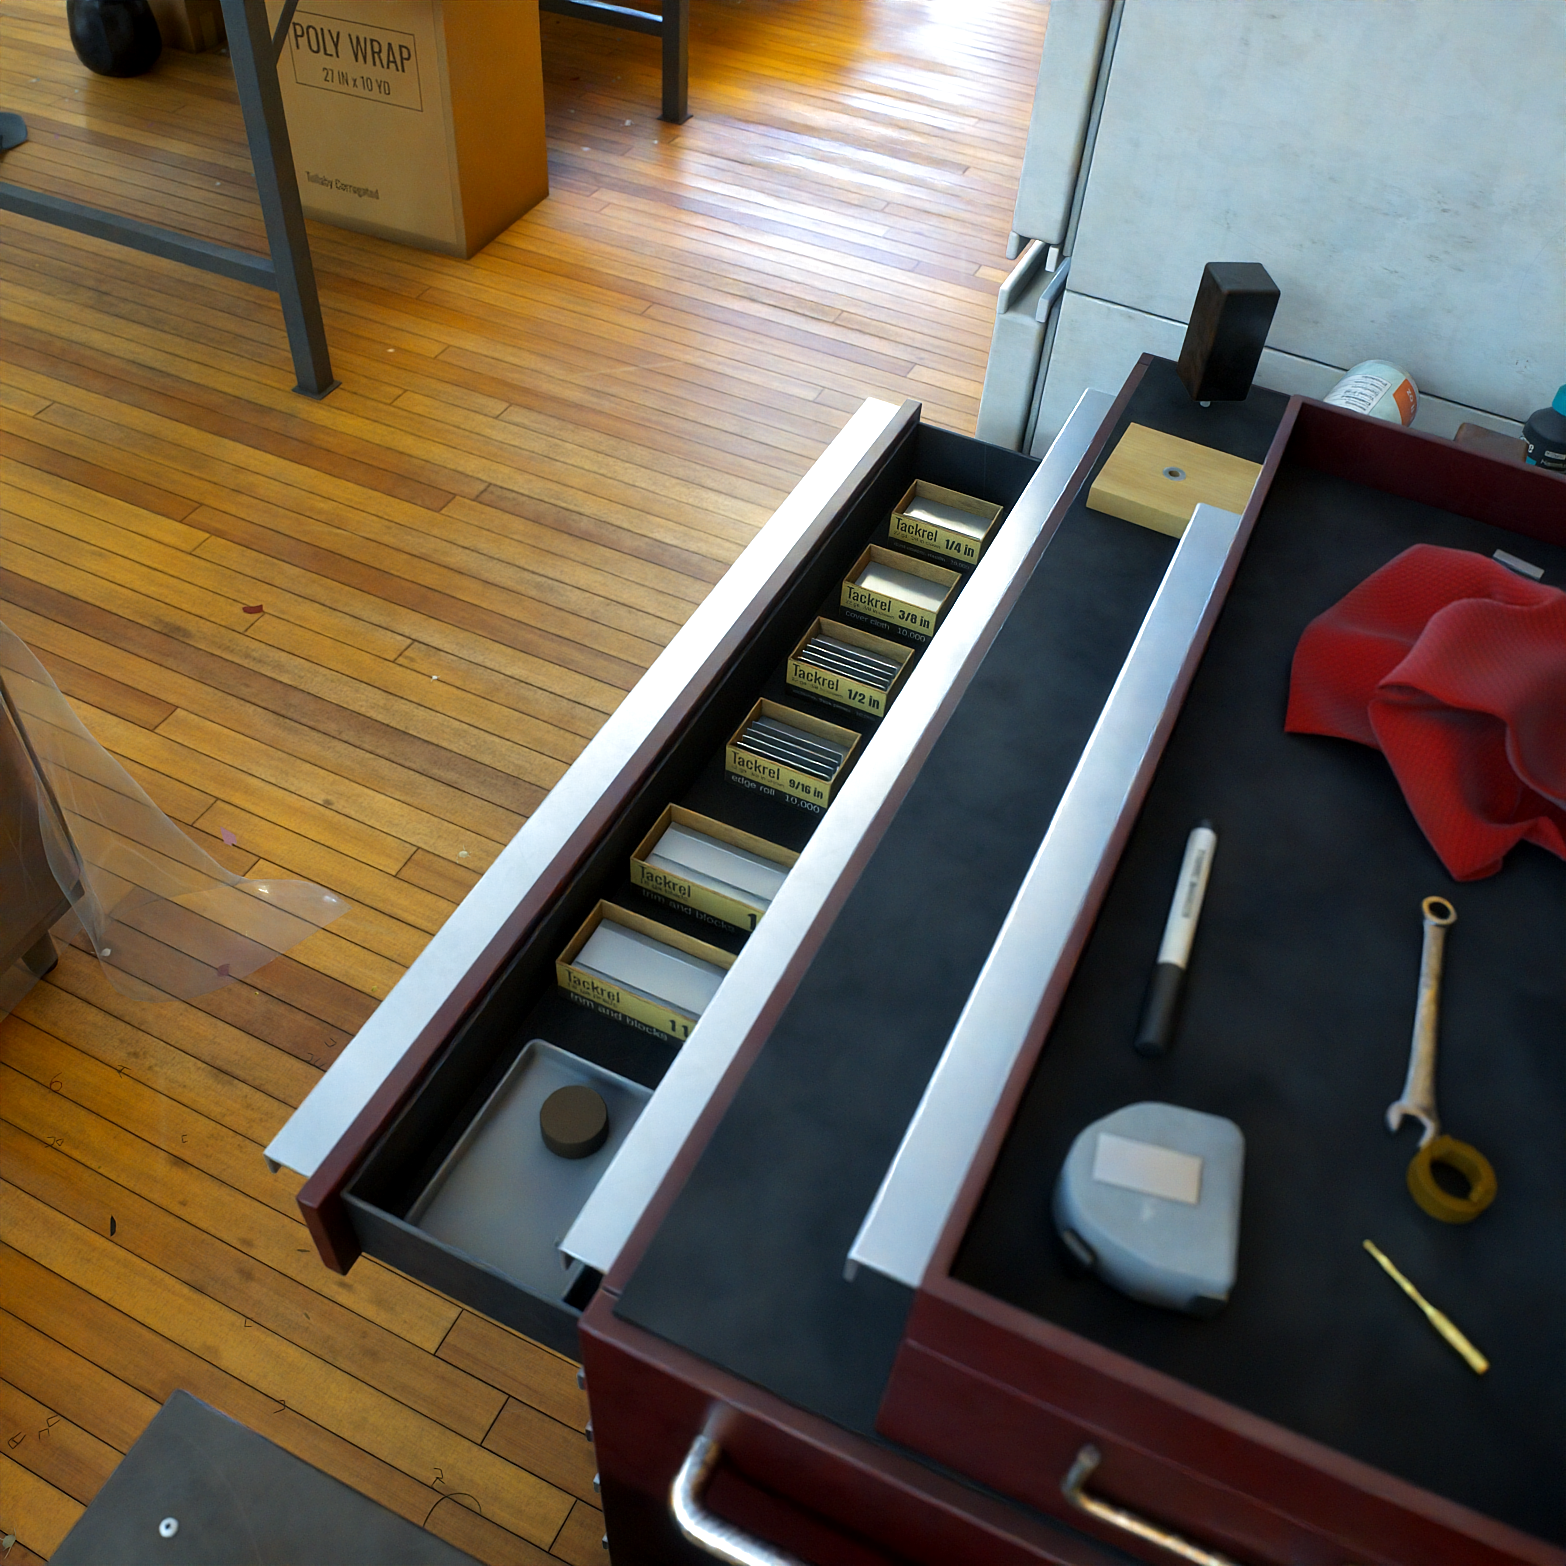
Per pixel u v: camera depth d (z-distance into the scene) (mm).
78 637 2265
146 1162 1677
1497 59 1058
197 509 2497
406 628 2320
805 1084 737
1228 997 651
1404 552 853
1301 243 1215
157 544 2428
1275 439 878
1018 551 1091
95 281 2996
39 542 2416
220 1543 708
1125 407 1178
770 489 2622
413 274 3073
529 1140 903
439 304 2995
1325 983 659
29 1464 1443
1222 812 727
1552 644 742
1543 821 702
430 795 2085
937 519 1319
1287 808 731
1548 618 751
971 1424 570
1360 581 860
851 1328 653
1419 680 718
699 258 3183
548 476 2612
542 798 2093
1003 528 1109
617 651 2310
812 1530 708
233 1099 1740
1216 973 659
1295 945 673
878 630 1248
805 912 850
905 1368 560
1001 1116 554
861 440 1308
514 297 3029
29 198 2739
